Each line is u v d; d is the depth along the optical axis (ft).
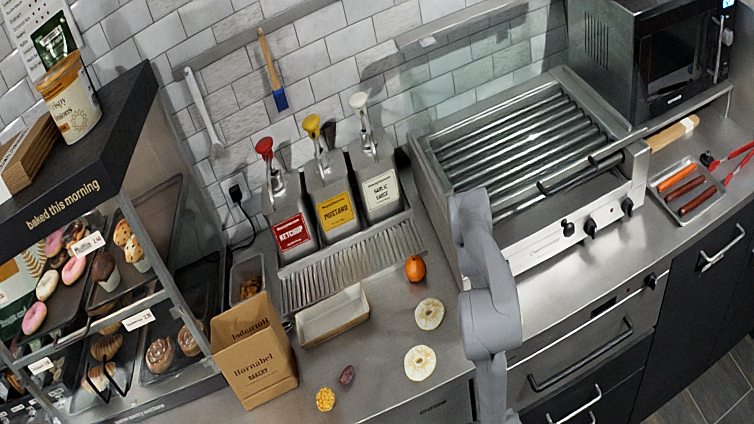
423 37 3.708
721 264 3.696
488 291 1.675
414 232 4.215
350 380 3.416
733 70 3.645
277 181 4.127
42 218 2.602
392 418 3.344
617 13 3.475
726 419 4.683
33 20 3.340
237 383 3.335
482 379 1.905
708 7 3.240
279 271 4.321
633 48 3.408
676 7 3.178
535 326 3.240
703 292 3.829
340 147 4.778
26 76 3.564
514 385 3.552
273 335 3.217
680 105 3.759
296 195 4.099
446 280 3.799
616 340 3.420
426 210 4.434
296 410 3.402
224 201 4.741
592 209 3.381
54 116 2.804
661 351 4.120
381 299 3.882
